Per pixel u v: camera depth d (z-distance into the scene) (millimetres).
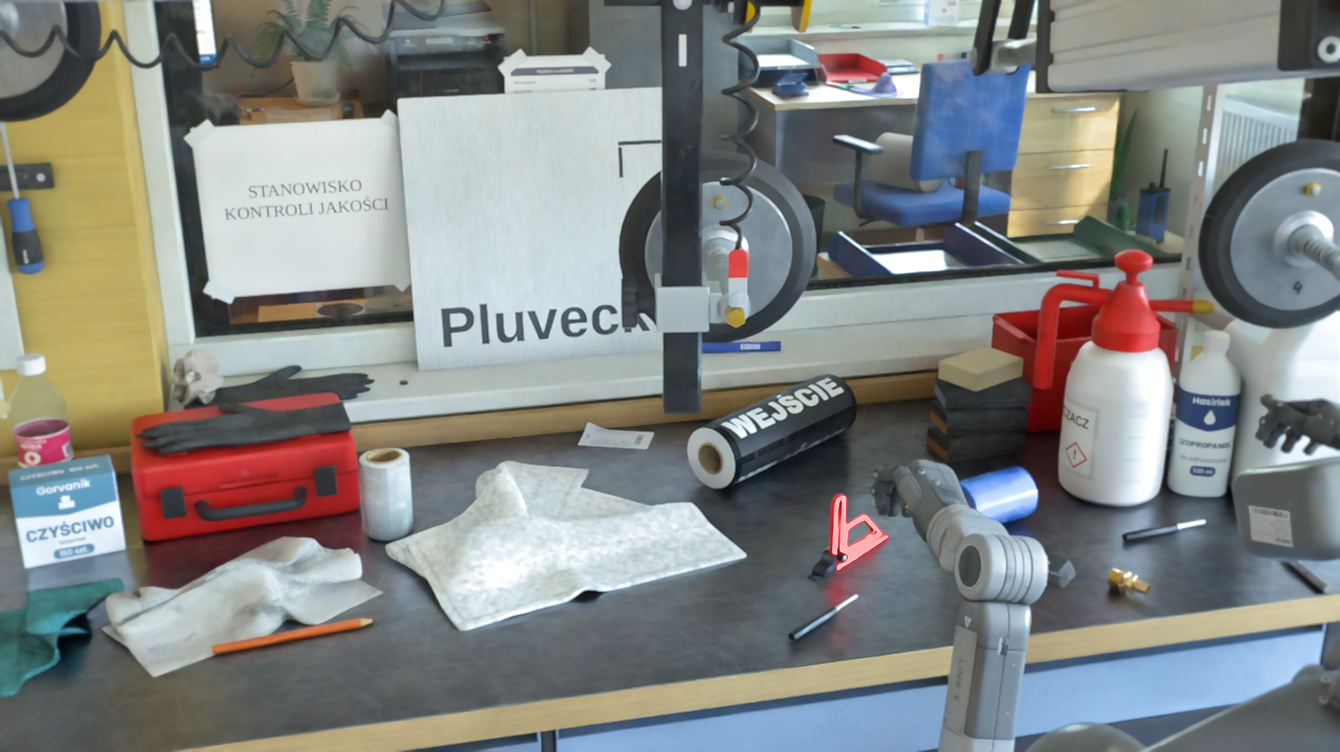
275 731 1422
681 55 1399
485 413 2099
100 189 1891
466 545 1709
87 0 1408
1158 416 1838
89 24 1564
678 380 1518
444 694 1481
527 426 2104
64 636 1592
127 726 1431
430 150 2121
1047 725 1680
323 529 1832
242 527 1831
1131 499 1870
